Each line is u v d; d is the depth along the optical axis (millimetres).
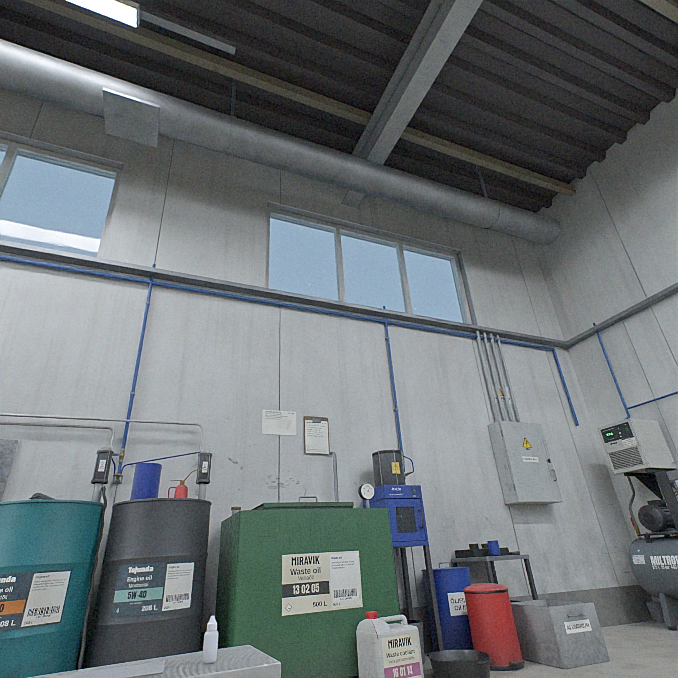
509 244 6224
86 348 3351
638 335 4871
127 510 2482
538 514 4338
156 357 3529
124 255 3813
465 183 5888
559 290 5918
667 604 3869
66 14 3722
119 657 2163
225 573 2745
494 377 4868
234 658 1067
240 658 1062
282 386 3854
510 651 2785
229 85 4523
